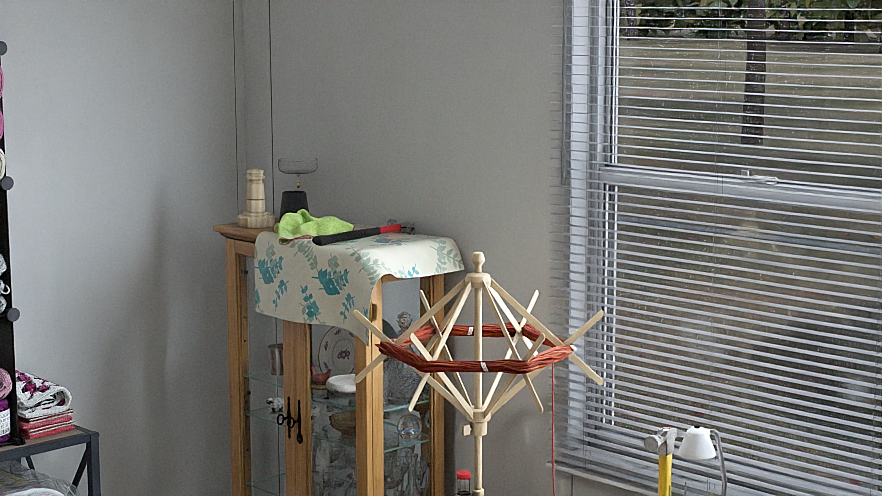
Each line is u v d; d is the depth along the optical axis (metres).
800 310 3.245
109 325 4.320
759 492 3.388
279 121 4.445
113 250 4.301
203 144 4.469
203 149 4.471
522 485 3.929
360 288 3.712
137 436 4.425
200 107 4.447
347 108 4.233
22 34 4.039
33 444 3.733
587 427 3.843
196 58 4.419
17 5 4.020
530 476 3.905
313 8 4.285
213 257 4.538
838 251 3.168
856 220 3.137
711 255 3.388
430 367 3.223
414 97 4.044
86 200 4.225
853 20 3.087
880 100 3.063
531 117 3.765
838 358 3.198
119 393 4.367
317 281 3.837
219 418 4.619
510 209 3.849
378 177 4.177
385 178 4.158
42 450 3.733
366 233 3.935
